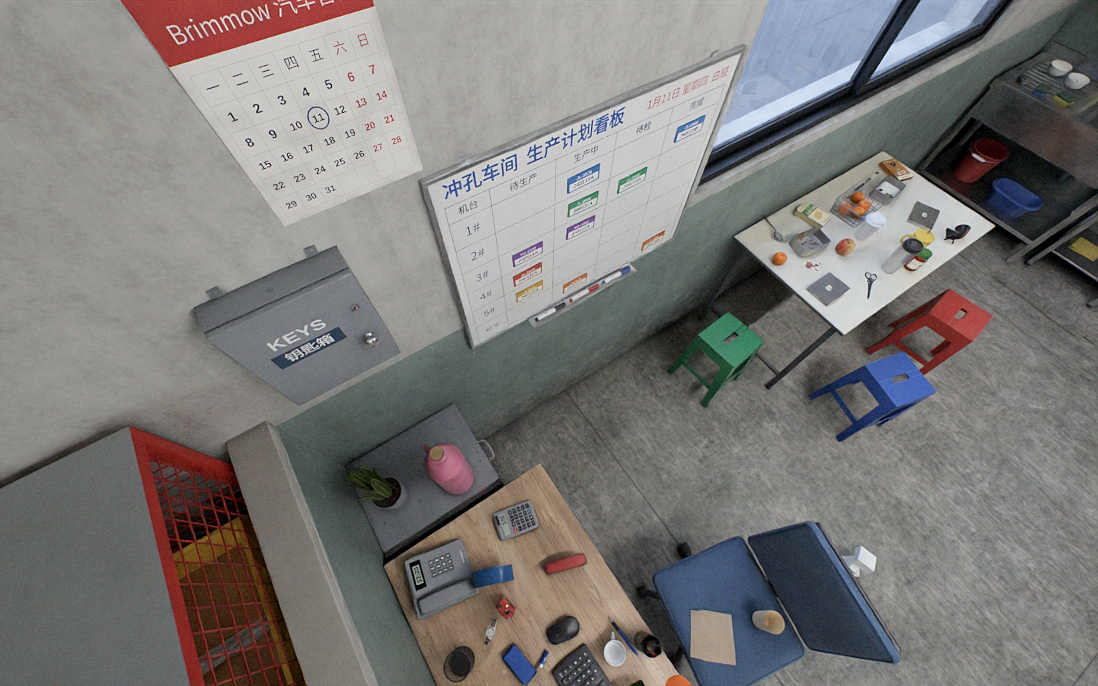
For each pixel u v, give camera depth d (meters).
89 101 0.569
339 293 0.934
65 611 0.780
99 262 0.717
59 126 0.571
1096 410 2.578
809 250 2.099
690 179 1.550
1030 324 2.851
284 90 0.677
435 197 0.981
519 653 1.379
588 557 1.532
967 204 3.346
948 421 2.541
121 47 0.548
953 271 3.048
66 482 0.883
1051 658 2.016
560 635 1.396
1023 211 2.940
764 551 1.693
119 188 0.657
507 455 2.434
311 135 0.748
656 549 2.218
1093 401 2.605
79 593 0.793
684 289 2.464
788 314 2.875
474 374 1.795
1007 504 2.329
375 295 1.130
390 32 0.700
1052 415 2.562
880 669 1.992
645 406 2.573
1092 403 2.599
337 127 0.761
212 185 0.724
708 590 1.728
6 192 0.590
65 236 0.664
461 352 1.599
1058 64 2.693
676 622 1.679
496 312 1.497
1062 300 2.940
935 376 2.674
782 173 2.001
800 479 2.383
